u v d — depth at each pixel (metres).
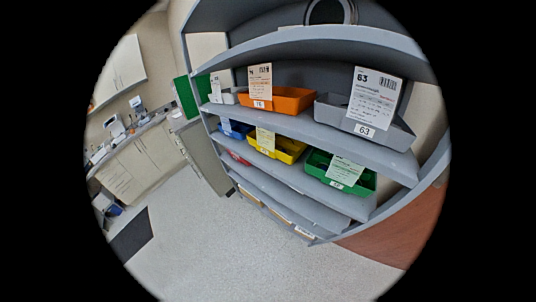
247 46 0.161
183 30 0.237
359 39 0.065
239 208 1.052
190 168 1.552
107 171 0.508
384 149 0.147
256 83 0.278
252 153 0.449
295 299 0.373
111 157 0.552
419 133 0.167
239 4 0.184
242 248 0.741
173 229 0.807
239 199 1.135
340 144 0.170
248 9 0.224
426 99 0.108
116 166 0.622
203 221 0.927
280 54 0.239
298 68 0.363
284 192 0.493
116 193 0.617
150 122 0.963
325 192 0.287
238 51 0.180
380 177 0.353
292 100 0.240
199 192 1.210
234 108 0.367
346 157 0.168
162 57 0.942
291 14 0.226
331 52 0.161
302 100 0.255
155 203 1.027
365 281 0.321
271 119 0.262
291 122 0.243
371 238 0.360
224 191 1.064
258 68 0.249
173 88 0.534
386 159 0.128
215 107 0.421
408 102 0.155
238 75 0.574
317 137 0.191
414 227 0.154
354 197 0.255
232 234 0.841
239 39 0.412
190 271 0.512
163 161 1.210
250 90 0.305
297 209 0.423
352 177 0.238
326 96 0.297
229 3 0.167
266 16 0.271
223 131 0.575
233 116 0.331
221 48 0.521
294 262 0.622
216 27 0.320
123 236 0.494
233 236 0.826
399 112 0.192
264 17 0.277
